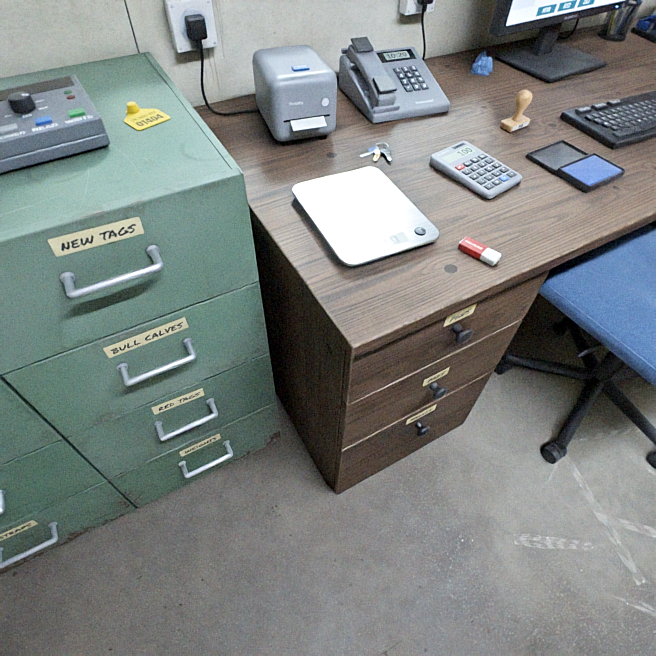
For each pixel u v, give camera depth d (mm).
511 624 986
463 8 1122
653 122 918
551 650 956
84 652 937
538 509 1150
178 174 578
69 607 989
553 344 1499
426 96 954
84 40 789
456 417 1149
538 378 1410
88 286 537
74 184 559
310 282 624
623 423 1313
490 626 984
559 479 1202
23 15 724
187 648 947
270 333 1077
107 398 749
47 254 521
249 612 993
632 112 948
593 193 781
